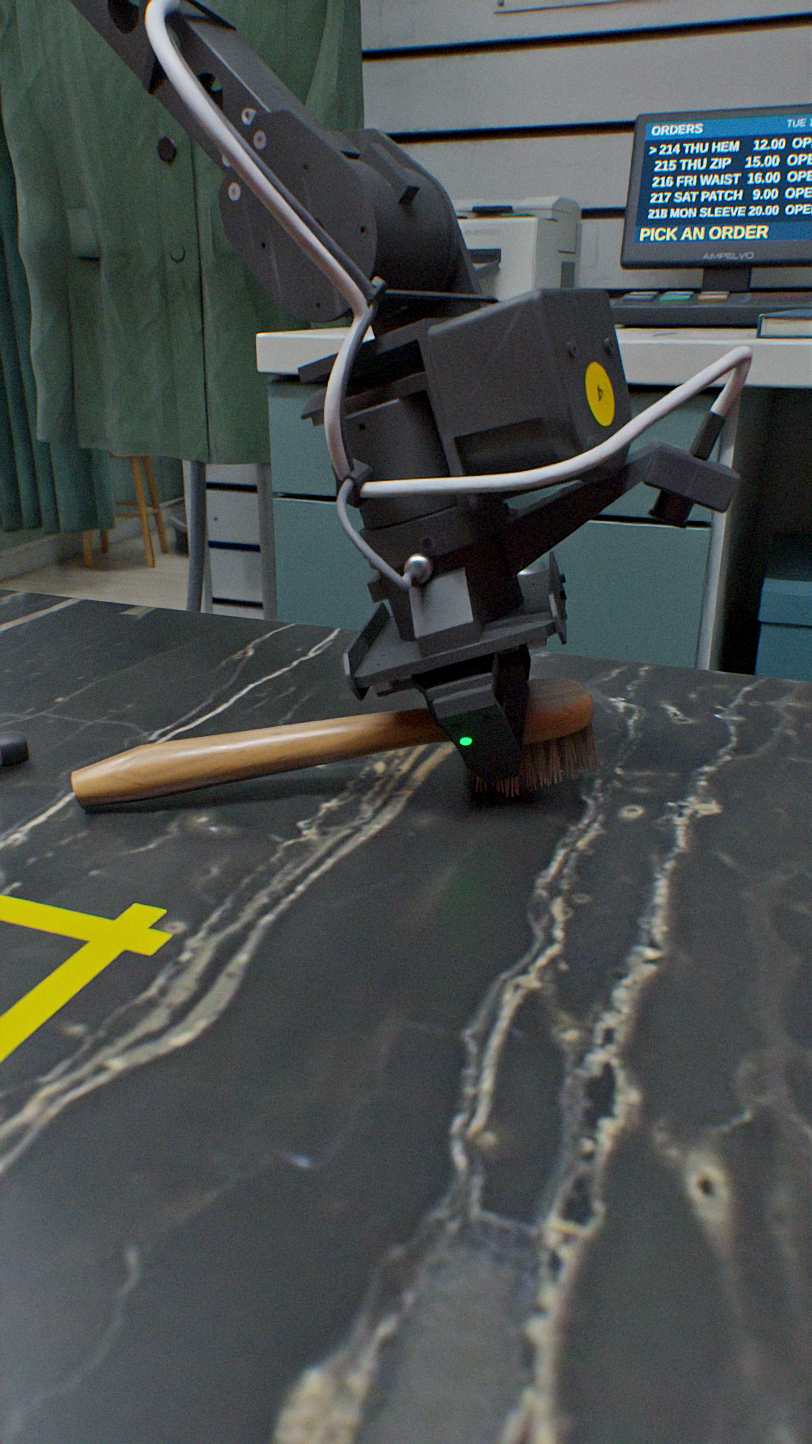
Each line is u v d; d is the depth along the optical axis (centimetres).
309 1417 22.0
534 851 43.9
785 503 151.9
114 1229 26.3
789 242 128.8
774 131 128.0
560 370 38.7
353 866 42.7
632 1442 21.6
